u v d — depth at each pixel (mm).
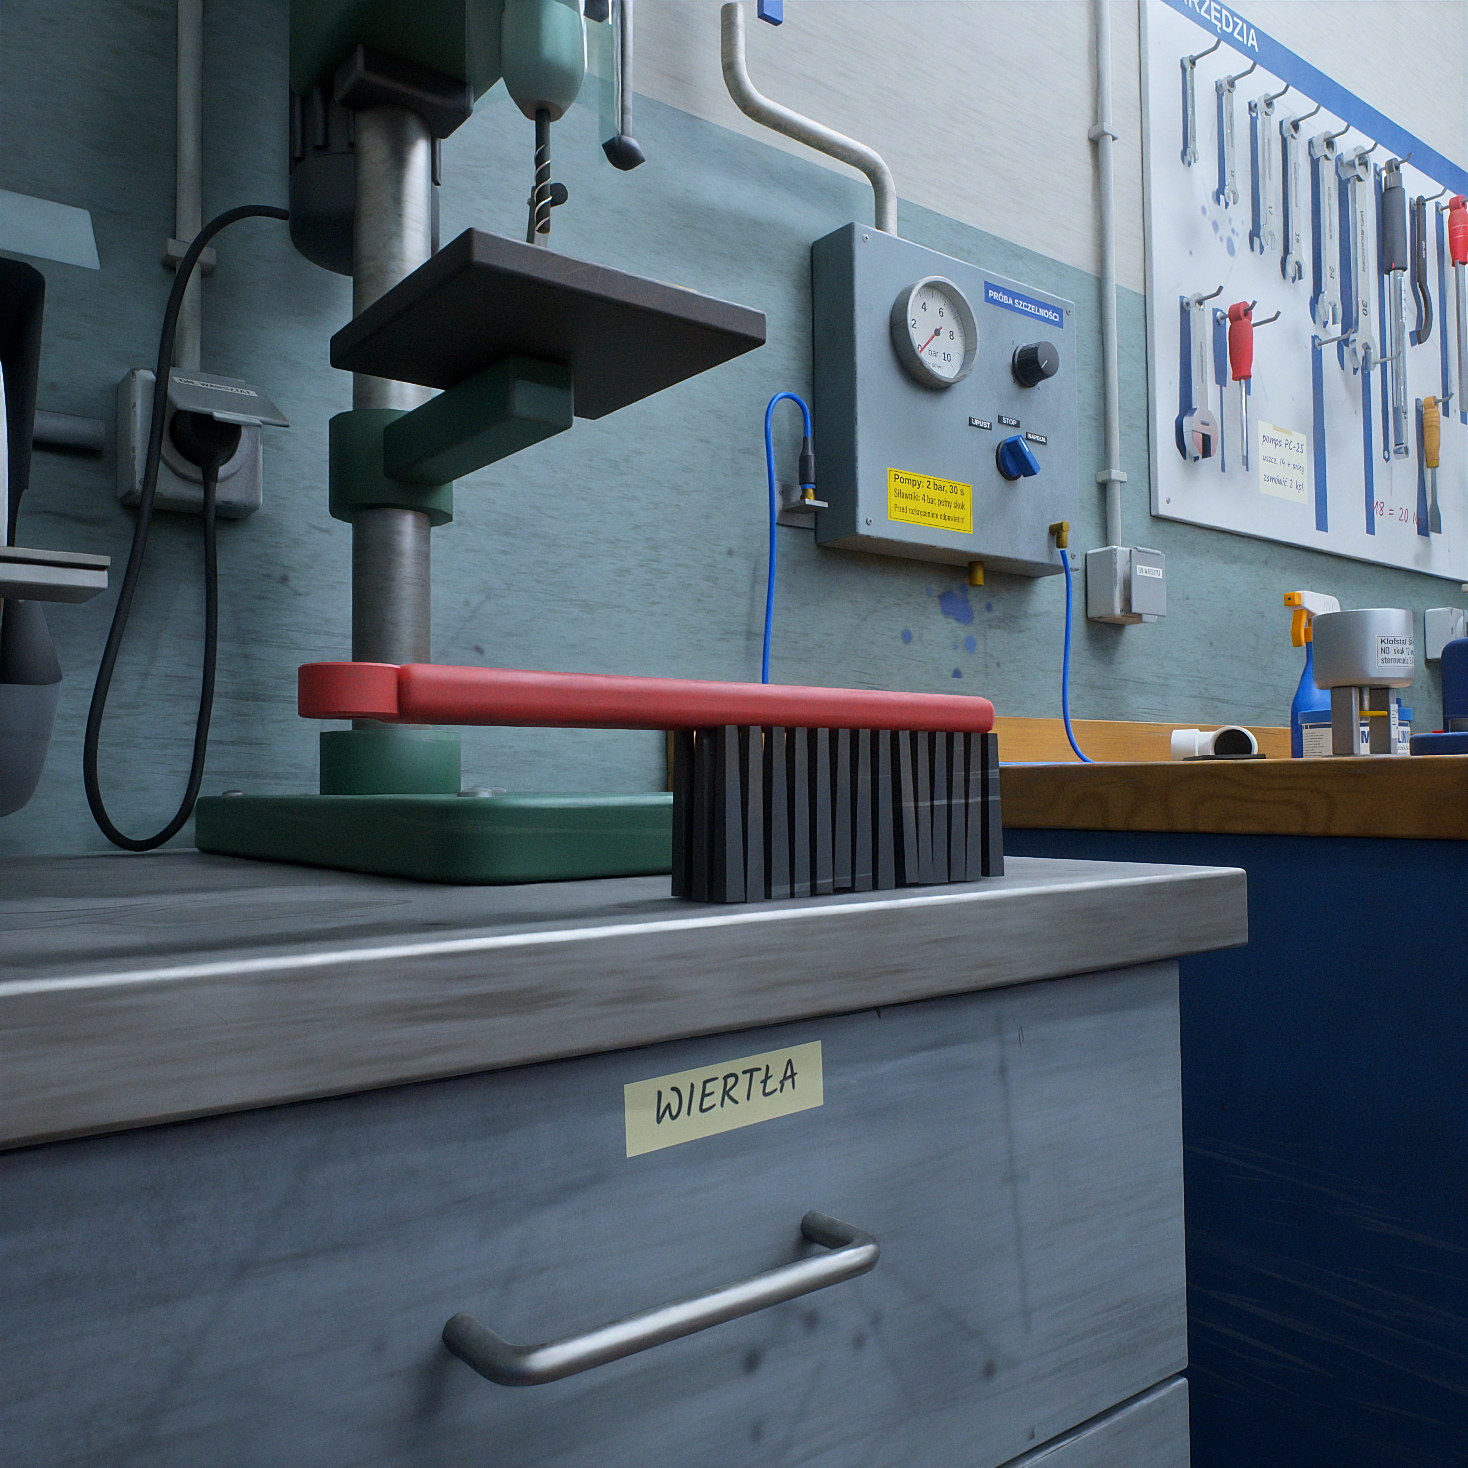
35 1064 261
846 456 1175
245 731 873
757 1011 380
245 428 827
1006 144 1413
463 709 351
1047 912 467
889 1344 443
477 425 679
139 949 308
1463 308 2058
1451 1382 593
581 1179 369
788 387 1197
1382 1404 618
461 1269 344
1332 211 1816
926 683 1300
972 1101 475
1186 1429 553
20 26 802
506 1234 353
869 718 456
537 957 334
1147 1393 542
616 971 349
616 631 1066
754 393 1170
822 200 1233
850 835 447
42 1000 262
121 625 723
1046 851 784
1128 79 1566
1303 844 654
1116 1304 525
